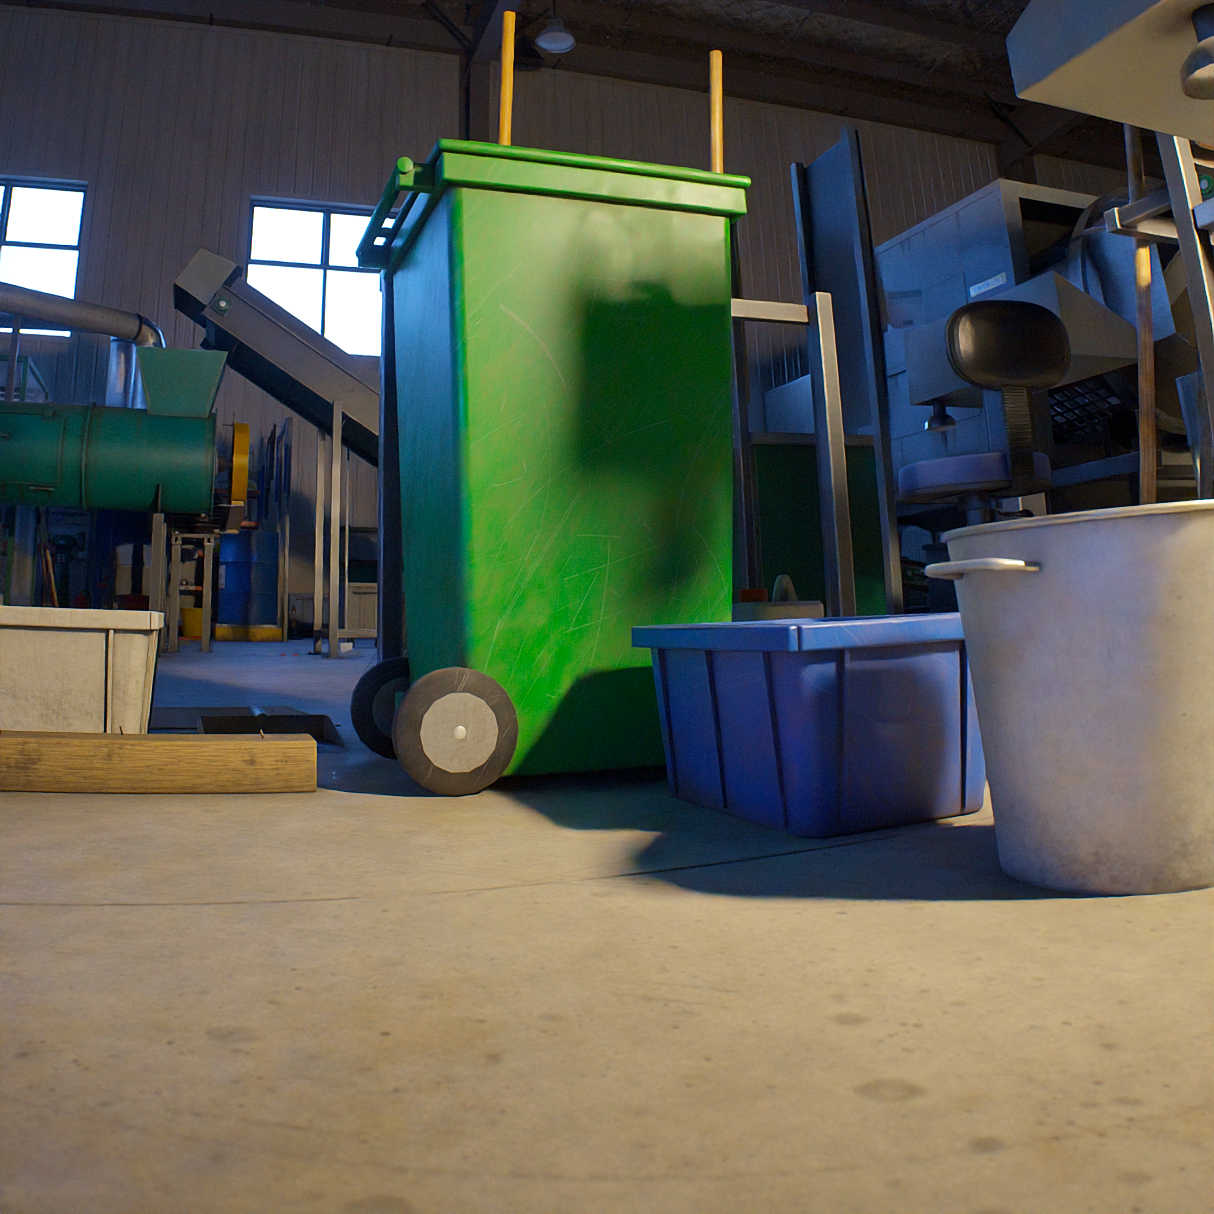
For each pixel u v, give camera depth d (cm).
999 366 222.1
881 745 101.1
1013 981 54.1
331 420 661.1
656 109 1518.5
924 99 1674.1
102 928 68.6
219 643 861.0
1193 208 158.9
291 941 68.4
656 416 151.9
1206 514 70.4
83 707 145.6
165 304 1231.9
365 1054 49.1
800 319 230.6
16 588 720.6
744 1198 33.9
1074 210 522.7
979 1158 34.7
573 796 129.7
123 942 65.8
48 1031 48.9
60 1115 39.4
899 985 55.9
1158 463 395.3
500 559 140.3
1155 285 414.0
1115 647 70.9
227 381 1229.8
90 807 115.0
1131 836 68.1
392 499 188.9
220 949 65.8
